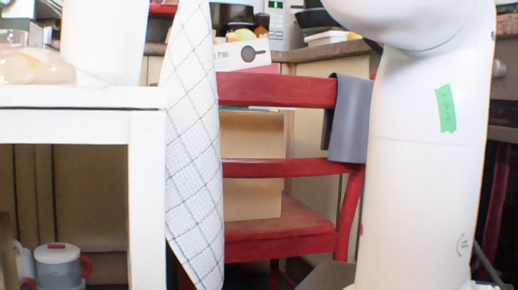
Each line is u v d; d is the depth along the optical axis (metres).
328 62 1.382
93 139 0.453
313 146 1.479
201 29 0.642
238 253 0.927
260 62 0.985
